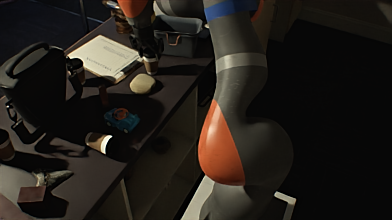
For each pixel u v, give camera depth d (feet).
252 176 2.672
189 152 6.013
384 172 7.231
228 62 2.839
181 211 6.505
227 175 2.675
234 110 2.725
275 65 9.843
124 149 3.797
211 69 7.084
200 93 6.300
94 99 4.361
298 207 6.609
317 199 6.741
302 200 6.721
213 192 3.298
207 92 6.423
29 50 3.466
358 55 10.313
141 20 3.949
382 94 9.048
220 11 2.798
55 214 3.216
